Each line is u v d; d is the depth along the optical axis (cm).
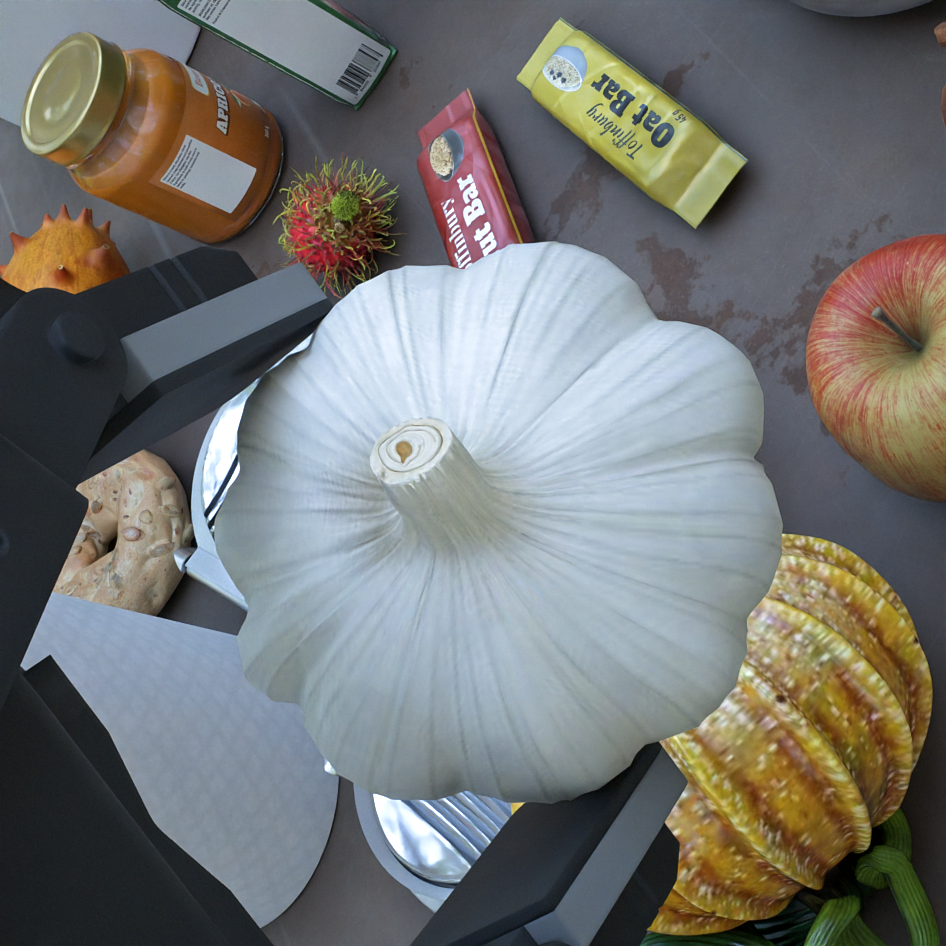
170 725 57.8
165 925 11.9
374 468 14.3
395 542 15.5
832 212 55.0
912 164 53.4
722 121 59.1
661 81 61.6
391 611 15.7
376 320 16.9
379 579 15.7
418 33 71.7
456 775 16.8
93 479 74.2
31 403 13.6
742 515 16.5
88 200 86.4
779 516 17.2
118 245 83.4
